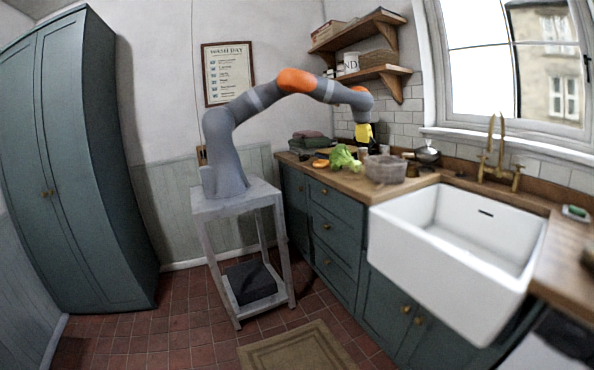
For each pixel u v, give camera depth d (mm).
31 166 629
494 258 605
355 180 946
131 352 805
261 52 1567
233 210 942
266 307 1166
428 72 1025
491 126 534
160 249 1607
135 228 1306
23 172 598
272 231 2004
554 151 429
